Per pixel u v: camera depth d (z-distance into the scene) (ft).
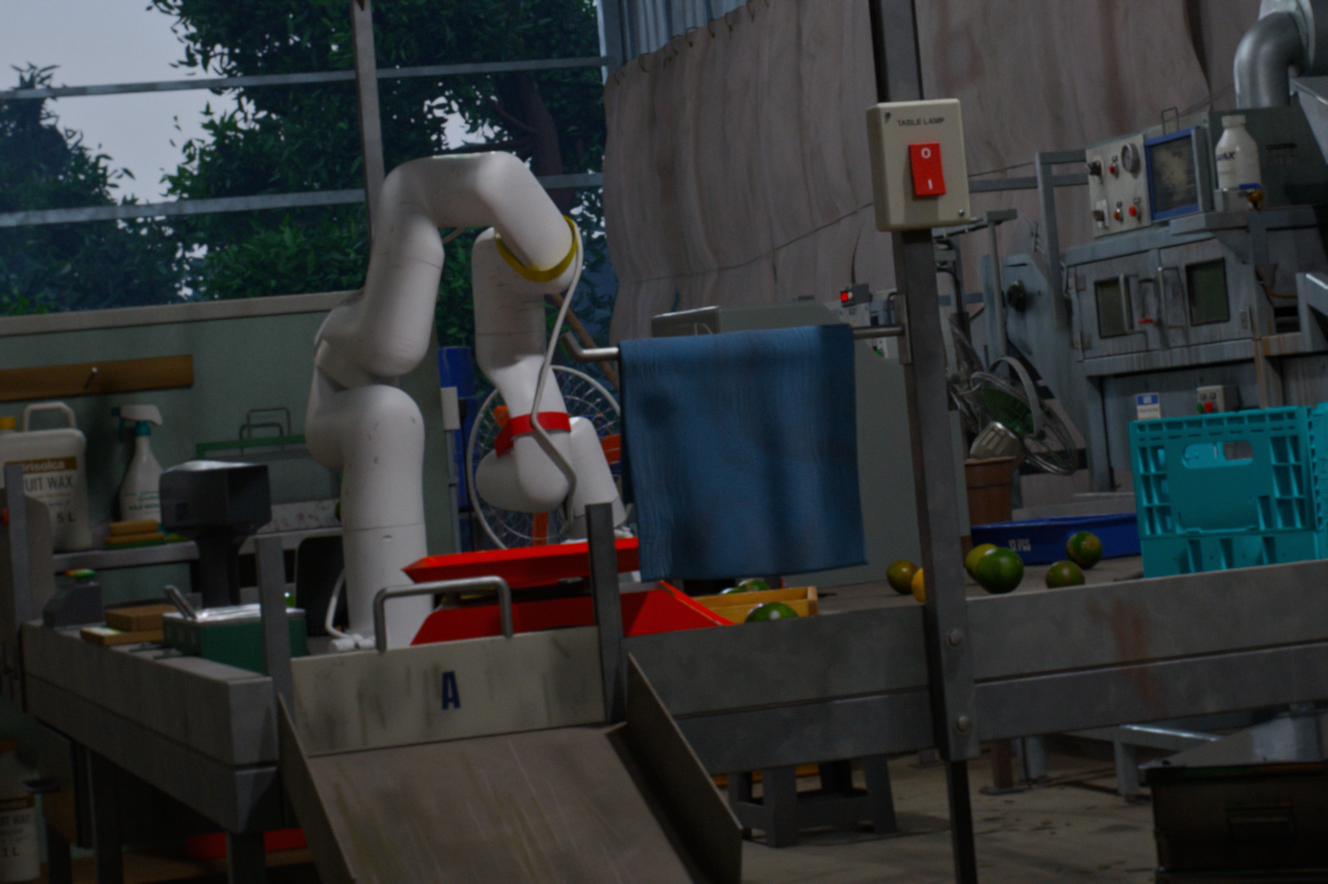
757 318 16.665
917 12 44.638
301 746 9.018
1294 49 25.838
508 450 13.475
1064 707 10.087
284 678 9.427
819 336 9.898
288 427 22.384
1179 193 25.819
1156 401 26.007
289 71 89.724
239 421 22.504
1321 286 22.930
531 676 9.655
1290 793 18.088
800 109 49.740
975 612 10.038
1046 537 16.871
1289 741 19.114
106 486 22.203
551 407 13.314
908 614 9.976
